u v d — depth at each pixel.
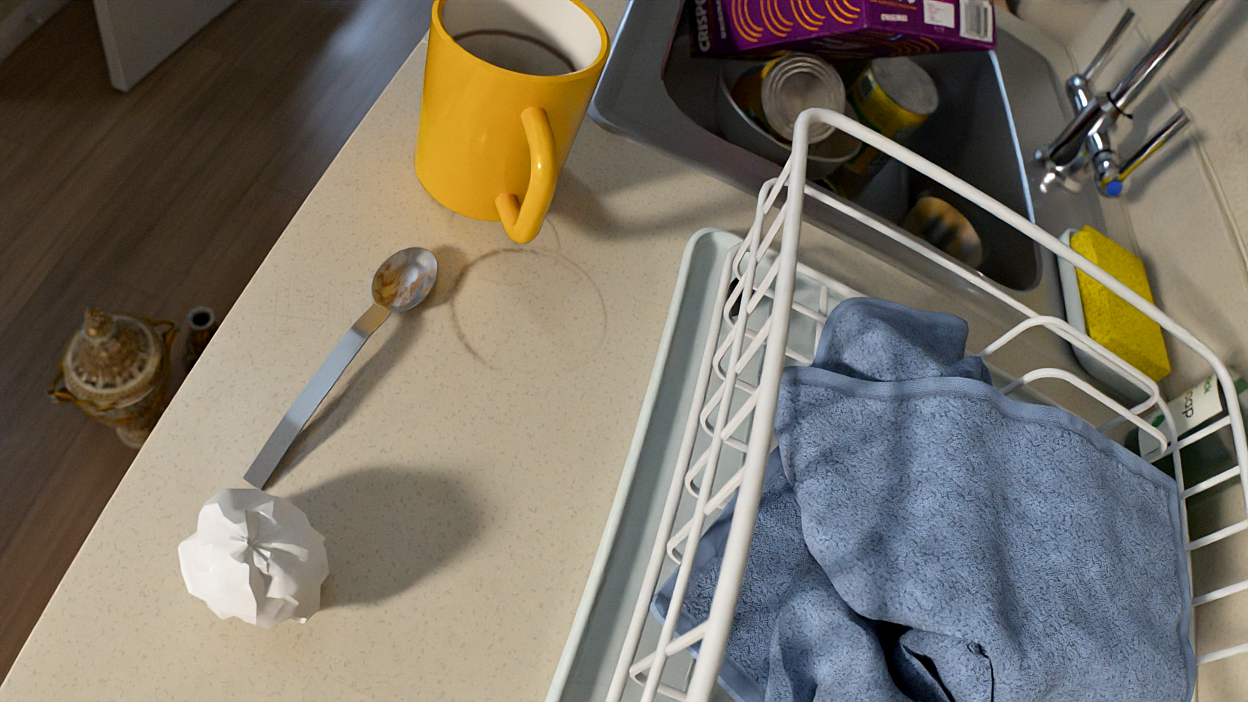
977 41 0.437
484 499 0.312
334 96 1.703
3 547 1.152
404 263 0.361
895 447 0.256
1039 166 0.481
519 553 0.302
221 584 0.255
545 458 0.323
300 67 1.745
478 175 0.351
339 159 0.394
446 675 0.277
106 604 0.277
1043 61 0.578
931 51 0.470
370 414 0.326
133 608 0.277
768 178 0.420
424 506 0.308
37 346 1.331
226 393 0.324
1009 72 0.548
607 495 0.317
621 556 0.301
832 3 0.435
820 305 0.350
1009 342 0.387
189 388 0.324
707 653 0.176
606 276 0.373
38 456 1.232
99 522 0.292
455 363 0.341
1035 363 0.382
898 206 0.650
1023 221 0.272
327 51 1.782
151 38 1.622
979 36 0.436
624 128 0.423
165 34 1.660
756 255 0.294
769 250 0.356
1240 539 0.287
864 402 0.275
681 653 0.283
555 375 0.343
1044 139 0.503
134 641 0.272
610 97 0.436
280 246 0.363
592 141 0.420
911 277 0.400
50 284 1.396
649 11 0.492
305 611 0.264
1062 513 0.215
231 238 1.482
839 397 0.280
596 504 0.315
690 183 0.413
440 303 0.356
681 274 0.365
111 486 1.222
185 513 0.298
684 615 0.262
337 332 0.343
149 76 1.695
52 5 1.776
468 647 0.283
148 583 0.283
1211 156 0.393
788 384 0.293
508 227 0.345
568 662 0.271
